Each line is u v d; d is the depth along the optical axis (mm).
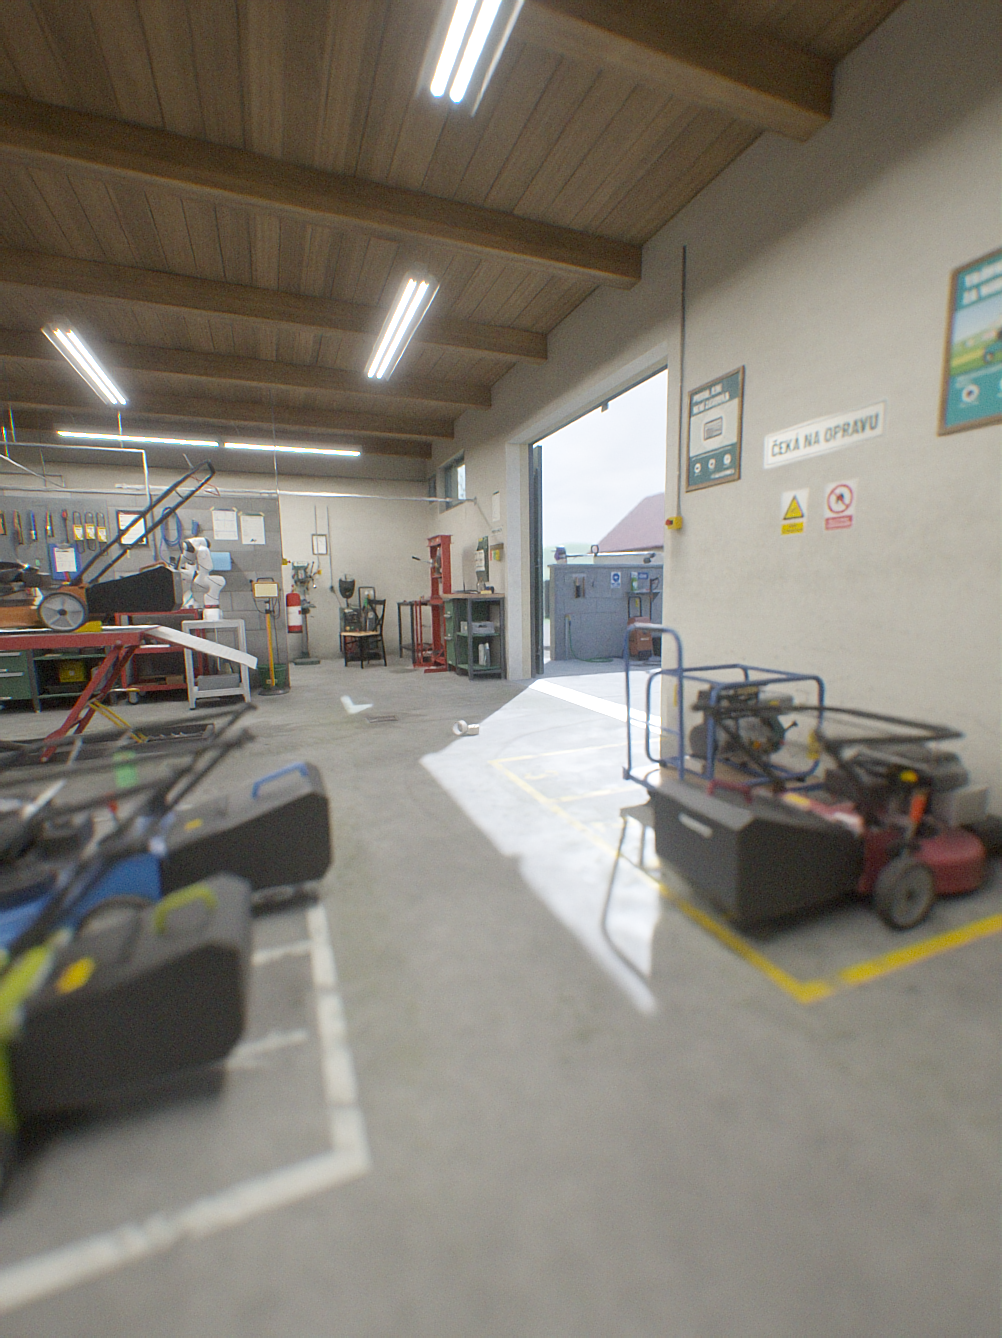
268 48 2282
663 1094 1107
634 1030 1268
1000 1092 1098
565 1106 1085
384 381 5724
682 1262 831
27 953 908
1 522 5035
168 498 5527
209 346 5003
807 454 2646
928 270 2127
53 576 5231
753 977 1433
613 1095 1107
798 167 2591
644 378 4129
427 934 1637
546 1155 992
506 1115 1069
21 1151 1016
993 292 1939
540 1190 934
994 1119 1043
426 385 5879
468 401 6058
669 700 3704
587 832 2301
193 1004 1042
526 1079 1146
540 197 3178
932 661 2207
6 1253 858
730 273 2997
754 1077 1141
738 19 2199
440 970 1481
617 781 2900
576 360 4480
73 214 3249
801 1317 766
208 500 5654
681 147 2833
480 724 4193
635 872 1972
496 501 6209
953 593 2123
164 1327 768
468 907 1773
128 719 4582
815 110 2394
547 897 1822
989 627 2024
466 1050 1221
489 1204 914
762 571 2936
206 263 3750
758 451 2908
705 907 1749
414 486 8733
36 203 3151
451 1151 1002
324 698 5343
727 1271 819
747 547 3017
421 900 1818
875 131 2269
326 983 1438
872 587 2407
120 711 4908
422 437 7318
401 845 2215
